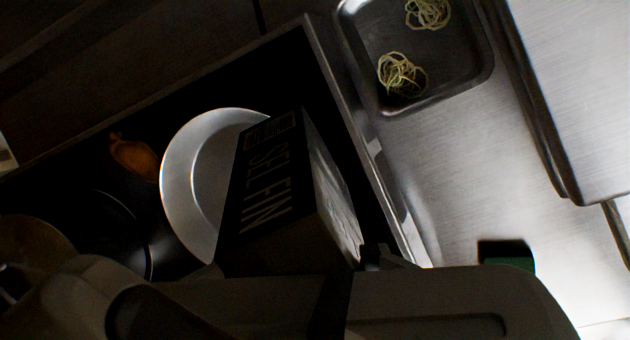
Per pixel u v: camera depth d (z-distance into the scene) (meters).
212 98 0.634
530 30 0.408
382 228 0.610
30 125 0.864
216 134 0.638
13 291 0.653
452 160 0.662
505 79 0.618
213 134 0.639
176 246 0.712
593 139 0.415
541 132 0.535
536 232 0.654
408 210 0.677
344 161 0.603
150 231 0.719
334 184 0.321
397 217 0.610
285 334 0.144
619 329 0.826
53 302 0.075
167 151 0.620
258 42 0.601
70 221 0.645
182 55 0.742
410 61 0.644
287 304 0.184
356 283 0.197
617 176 0.417
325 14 0.663
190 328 0.091
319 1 0.661
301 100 0.599
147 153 0.685
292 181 0.251
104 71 0.790
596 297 0.652
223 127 0.632
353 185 0.607
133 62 0.770
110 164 0.710
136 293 0.088
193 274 0.227
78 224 0.649
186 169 0.655
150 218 0.713
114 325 0.078
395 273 0.204
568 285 0.659
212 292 0.194
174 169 0.641
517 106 0.621
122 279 0.090
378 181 0.601
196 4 0.715
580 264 0.647
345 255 0.227
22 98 0.854
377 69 0.658
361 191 0.606
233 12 0.701
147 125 0.674
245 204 0.254
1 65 0.723
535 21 0.406
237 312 0.180
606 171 0.418
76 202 0.692
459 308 0.177
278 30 0.590
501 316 0.172
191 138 0.628
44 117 0.850
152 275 0.739
